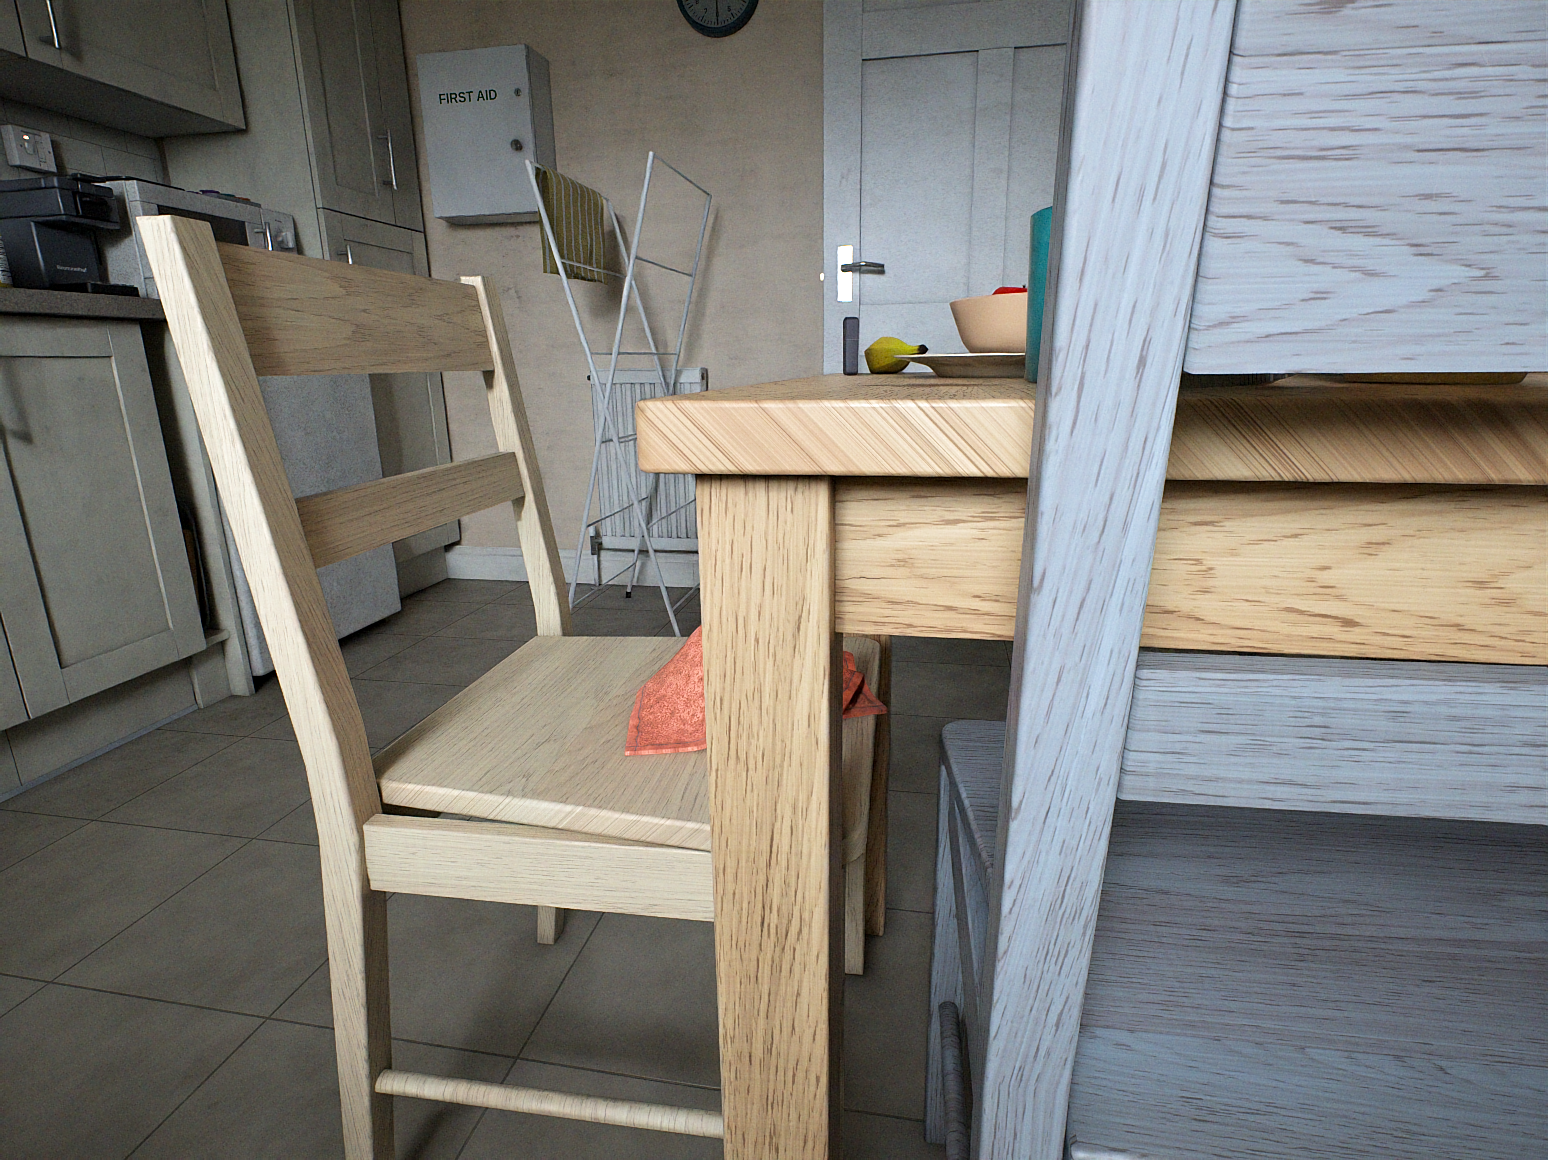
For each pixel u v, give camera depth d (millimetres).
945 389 398
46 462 1467
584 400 2724
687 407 321
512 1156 793
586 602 2647
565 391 2728
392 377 2529
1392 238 194
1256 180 193
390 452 2532
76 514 1523
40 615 1459
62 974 1039
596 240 2260
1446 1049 369
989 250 2198
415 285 758
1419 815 255
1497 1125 332
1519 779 245
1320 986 408
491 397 897
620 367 2672
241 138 2192
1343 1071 359
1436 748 245
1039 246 447
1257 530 331
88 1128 825
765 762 378
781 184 2434
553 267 2073
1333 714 246
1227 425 287
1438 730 243
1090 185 197
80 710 1597
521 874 594
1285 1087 352
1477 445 274
